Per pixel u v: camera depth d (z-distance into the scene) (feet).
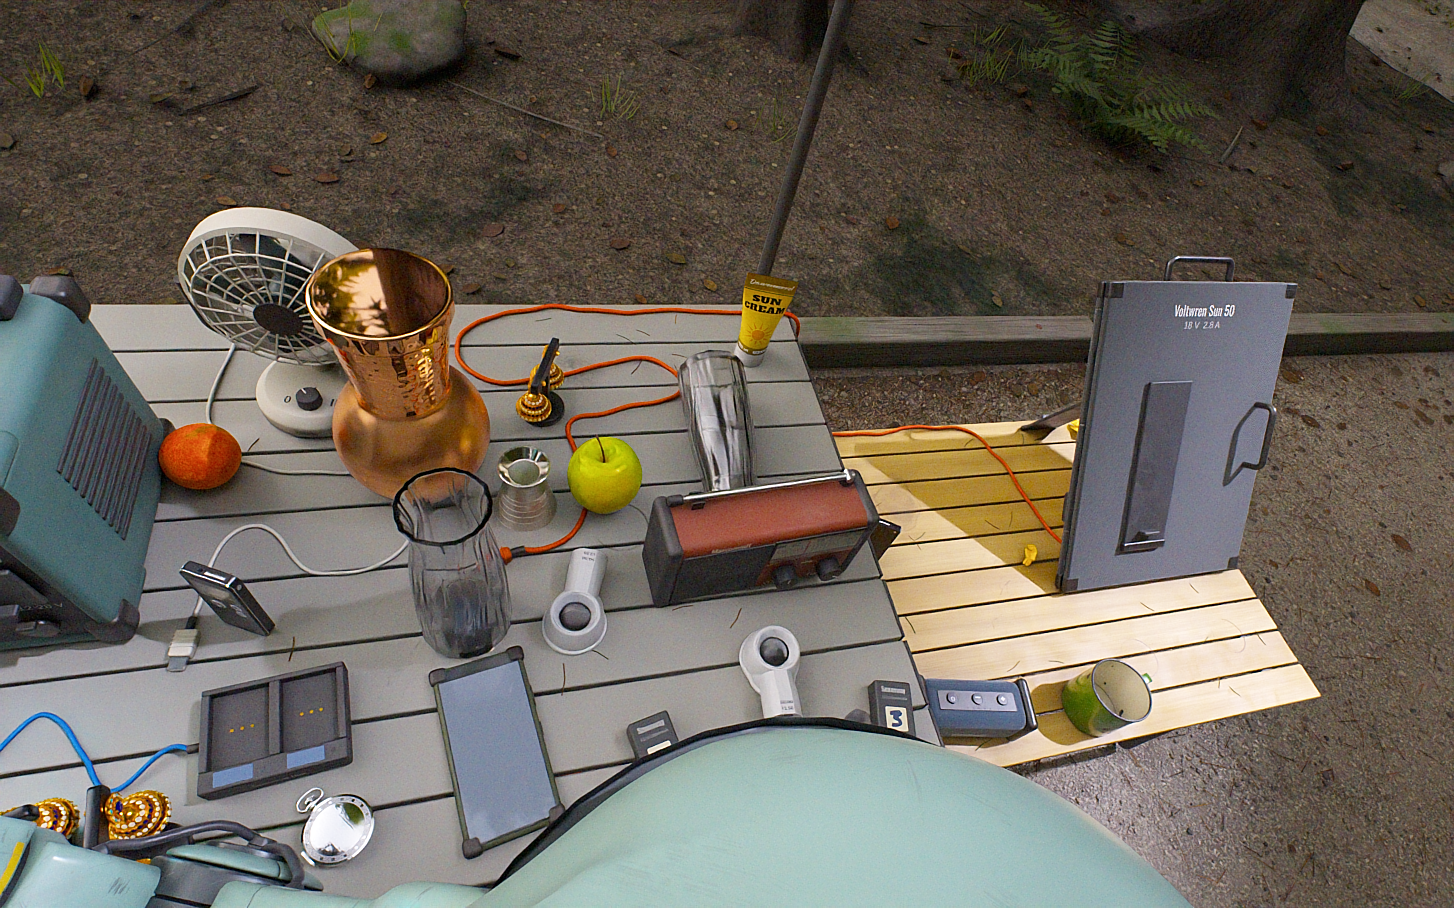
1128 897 0.301
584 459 2.356
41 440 1.668
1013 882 0.284
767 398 3.036
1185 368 3.624
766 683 2.242
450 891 0.864
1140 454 3.653
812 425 3.027
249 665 2.047
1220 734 5.292
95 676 1.955
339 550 2.288
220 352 2.611
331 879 1.809
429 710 2.092
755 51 9.023
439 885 0.885
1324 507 6.944
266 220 2.024
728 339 3.188
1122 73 10.067
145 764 1.843
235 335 2.234
